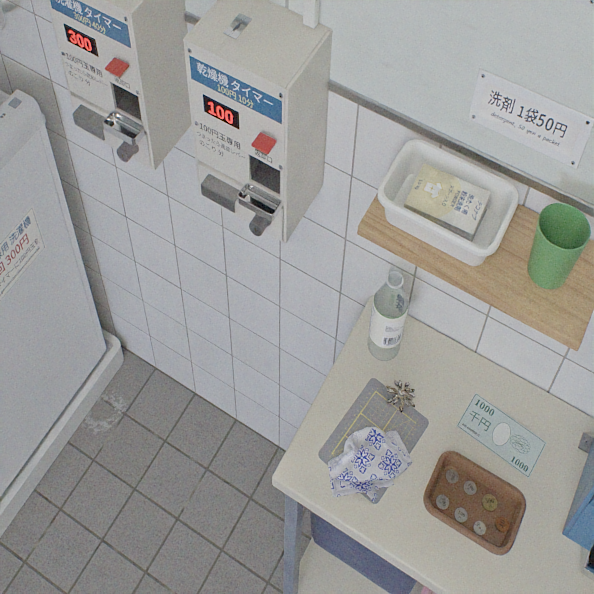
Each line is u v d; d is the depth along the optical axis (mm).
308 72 1194
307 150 1316
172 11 1333
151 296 2142
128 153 1430
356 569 1882
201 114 1293
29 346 1997
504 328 1441
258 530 2180
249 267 1781
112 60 1306
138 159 1476
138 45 1280
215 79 1219
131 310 2268
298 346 1884
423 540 1337
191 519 2193
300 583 1885
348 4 1174
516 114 1130
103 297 2317
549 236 1158
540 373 1466
